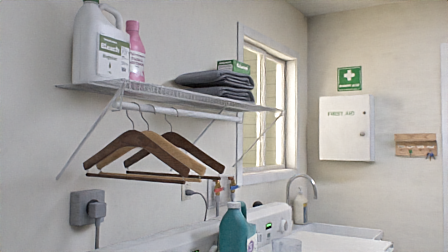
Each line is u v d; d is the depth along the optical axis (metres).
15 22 1.246
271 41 2.731
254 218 2.015
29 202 1.273
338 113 3.008
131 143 1.249
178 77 1.779
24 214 1.258
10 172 1.224
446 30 2.802
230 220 1.548
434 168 2.797
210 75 1.694
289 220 2.359
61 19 1.383
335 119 3.018
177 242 1.484
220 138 2.202
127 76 1.417
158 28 1.797
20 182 1.249
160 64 1.803
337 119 3.010
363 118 2.913
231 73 1.769
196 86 1.838
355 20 3.129
